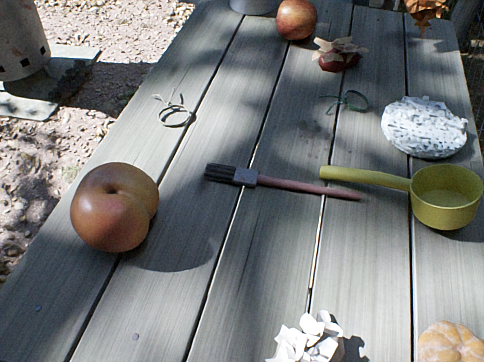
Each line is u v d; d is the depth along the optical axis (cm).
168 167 47.1
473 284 37.5
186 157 47.0
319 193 43.5
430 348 30.3
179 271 37.4
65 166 149.2
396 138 47.9
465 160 48.2
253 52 62.1
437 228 39.6
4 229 129.7
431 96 56.3
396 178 41.2
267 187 44.3
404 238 40.7
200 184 44.4
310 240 40.0
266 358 32.6
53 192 141.7
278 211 42.2
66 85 172.5
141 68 192.4
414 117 50.0
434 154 46.8
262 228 40.7
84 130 163.0
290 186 43.5
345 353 33.1
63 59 193.0
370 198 44.0
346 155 48.2
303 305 35.6
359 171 42.6
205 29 65.9
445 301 36.3
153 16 225.6
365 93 56.3
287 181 43.5
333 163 47.3
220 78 57.4
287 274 37.5
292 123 51.5
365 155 48.3
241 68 59.2
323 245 39.8
